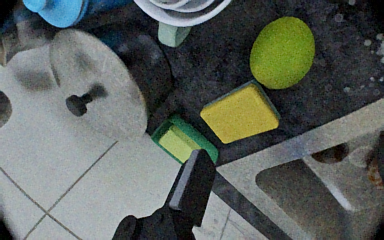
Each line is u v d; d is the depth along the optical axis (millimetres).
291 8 168
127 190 324
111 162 329
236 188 380
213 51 229
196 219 92
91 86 221
